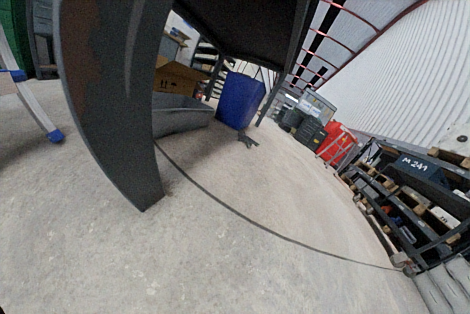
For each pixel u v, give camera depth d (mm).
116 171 52
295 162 727
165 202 142
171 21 747
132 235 71
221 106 659
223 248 121
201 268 82
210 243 121
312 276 90
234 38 603
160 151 234
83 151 83
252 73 4956
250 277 87
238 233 155
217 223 158
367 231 271
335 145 2317
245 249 130
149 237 83
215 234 138
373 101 1498
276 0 161
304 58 5638
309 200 351
